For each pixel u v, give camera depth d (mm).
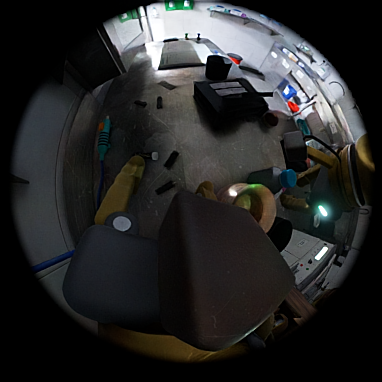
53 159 98
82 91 130
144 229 222
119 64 132
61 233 96
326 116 427
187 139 235
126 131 235
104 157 230
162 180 229
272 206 135
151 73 251
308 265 290
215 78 236
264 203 147
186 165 232
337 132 347
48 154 82
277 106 1215
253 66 1108
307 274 231
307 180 120
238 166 233
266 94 137
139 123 236
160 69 253
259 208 181
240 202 222
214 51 272
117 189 62
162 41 284
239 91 196
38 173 59
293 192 1126
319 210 60
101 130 201
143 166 112
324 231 673
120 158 230
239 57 832
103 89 221
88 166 210
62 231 100
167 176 230
